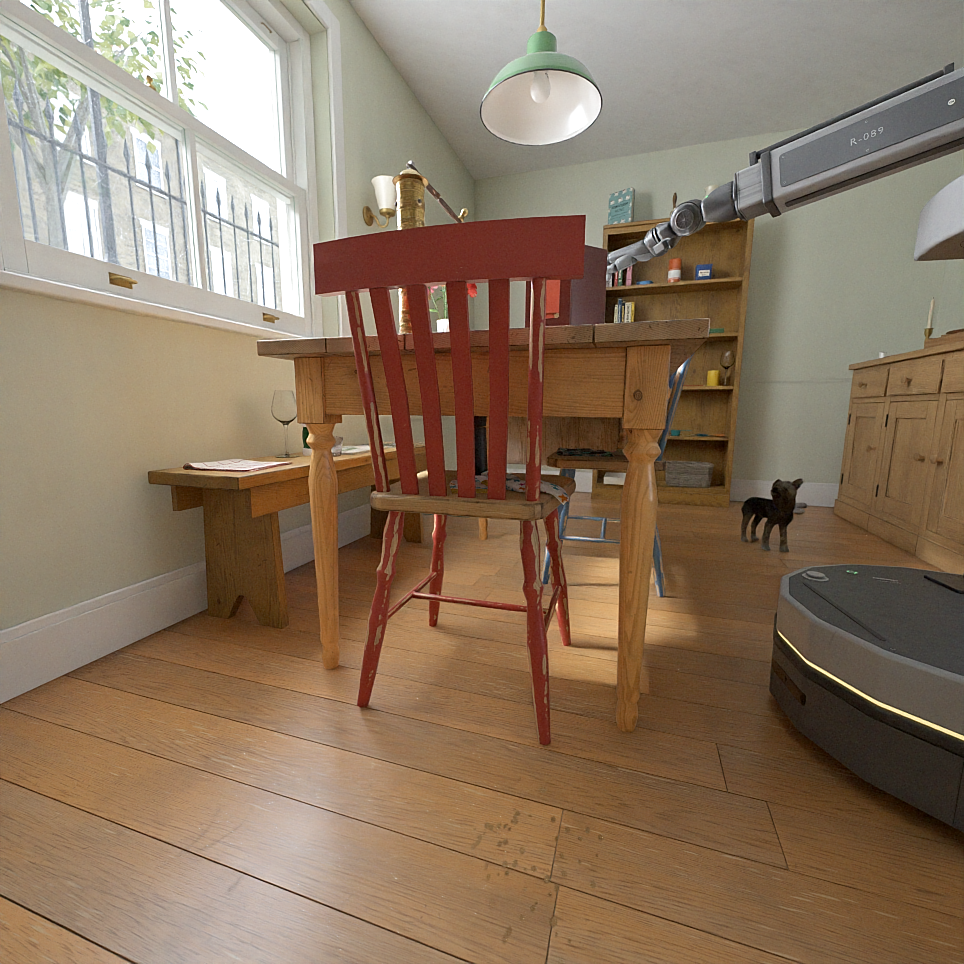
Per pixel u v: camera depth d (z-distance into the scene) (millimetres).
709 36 2166
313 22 1825
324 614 1097
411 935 558
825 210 2881
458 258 735
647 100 2610
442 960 533
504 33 2152
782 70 2380
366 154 2170
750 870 639
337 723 930
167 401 1317
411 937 556
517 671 1118
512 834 690
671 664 1153
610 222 3100
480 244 724
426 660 1165
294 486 1342
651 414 799
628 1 1983
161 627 1318
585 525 2537
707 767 822
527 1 1984
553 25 2107
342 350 913
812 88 2512
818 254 2922
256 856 655
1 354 972
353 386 982
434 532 1255
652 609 1471
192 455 1400
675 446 3305
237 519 1319
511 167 3334
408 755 846
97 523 1162
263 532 1297
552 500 896
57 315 1061
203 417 1429
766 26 2110
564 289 834
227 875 628
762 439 3160
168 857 653
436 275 748
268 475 1224
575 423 2115
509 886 615
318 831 693
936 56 2288
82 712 962
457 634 1300
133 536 1248
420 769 813
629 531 846
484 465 1177
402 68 2376
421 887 613
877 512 2385
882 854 664
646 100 2610
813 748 870
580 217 695
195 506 1327
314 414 1013
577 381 837
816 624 822
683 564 1903
